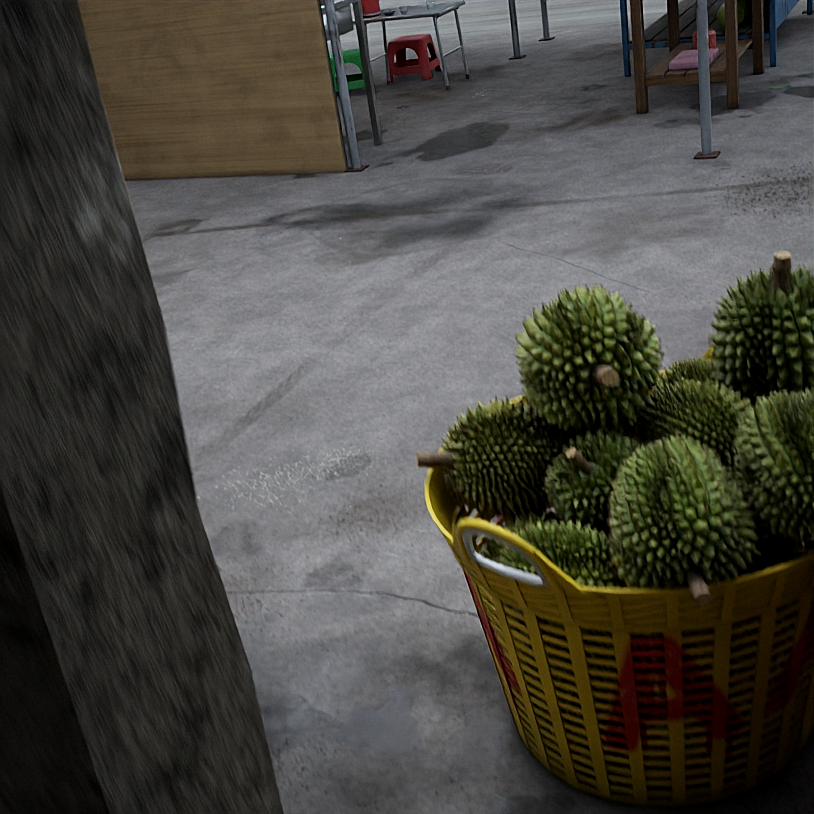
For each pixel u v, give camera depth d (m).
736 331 1.823
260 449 3.233
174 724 0.581
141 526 0.551
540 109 6.722
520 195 5.158
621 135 5.880
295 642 2.395
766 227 4.292
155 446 0.557
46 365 0.488
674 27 6.786
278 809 0.679
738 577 1.680
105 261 0.517
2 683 0.511
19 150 0.469
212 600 0.608
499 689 2.168
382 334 3.885
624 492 1.619
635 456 1.675
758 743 1.794
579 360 1.770
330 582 2.577
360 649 2.341
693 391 1.846
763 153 5.197
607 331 1.777
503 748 2.026
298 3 5.721
